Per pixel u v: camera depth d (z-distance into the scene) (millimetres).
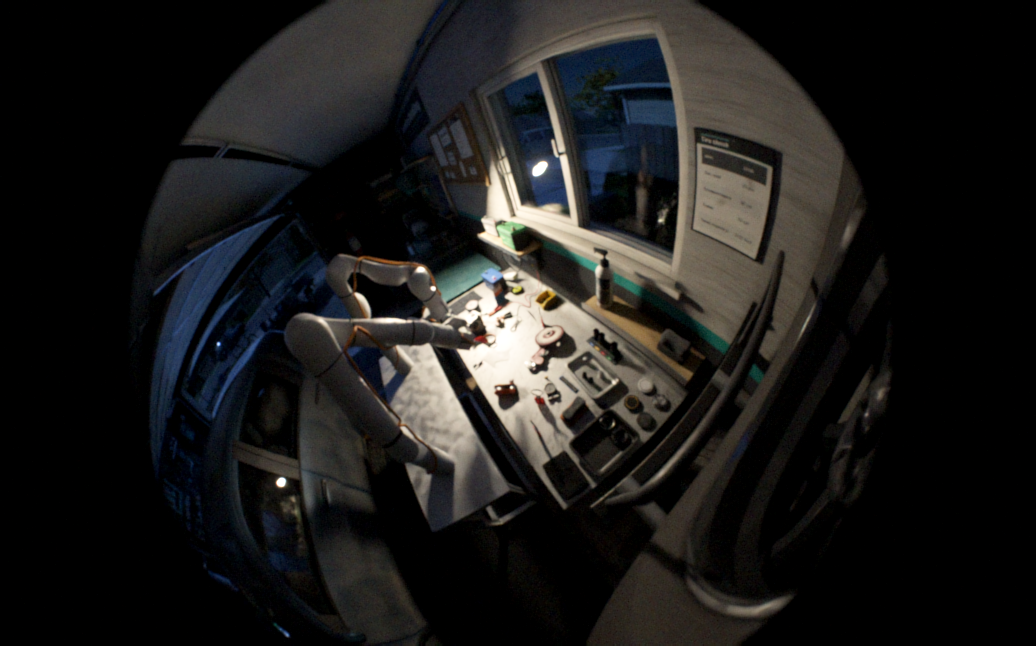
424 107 1067
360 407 433
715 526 127
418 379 1156
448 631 679
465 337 787
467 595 926
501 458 1628
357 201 2486
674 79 185
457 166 1305
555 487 672
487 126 830
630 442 708
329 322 412
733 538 106
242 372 901
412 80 882
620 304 811
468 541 1233
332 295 5303
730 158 217
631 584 110
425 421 977
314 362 329
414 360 1258
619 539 1018
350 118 1030
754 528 99
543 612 763
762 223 236
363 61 386
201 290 772
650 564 127
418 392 1098
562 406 884
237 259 1426
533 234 1116
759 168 172
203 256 491
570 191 755
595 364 960
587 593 805
